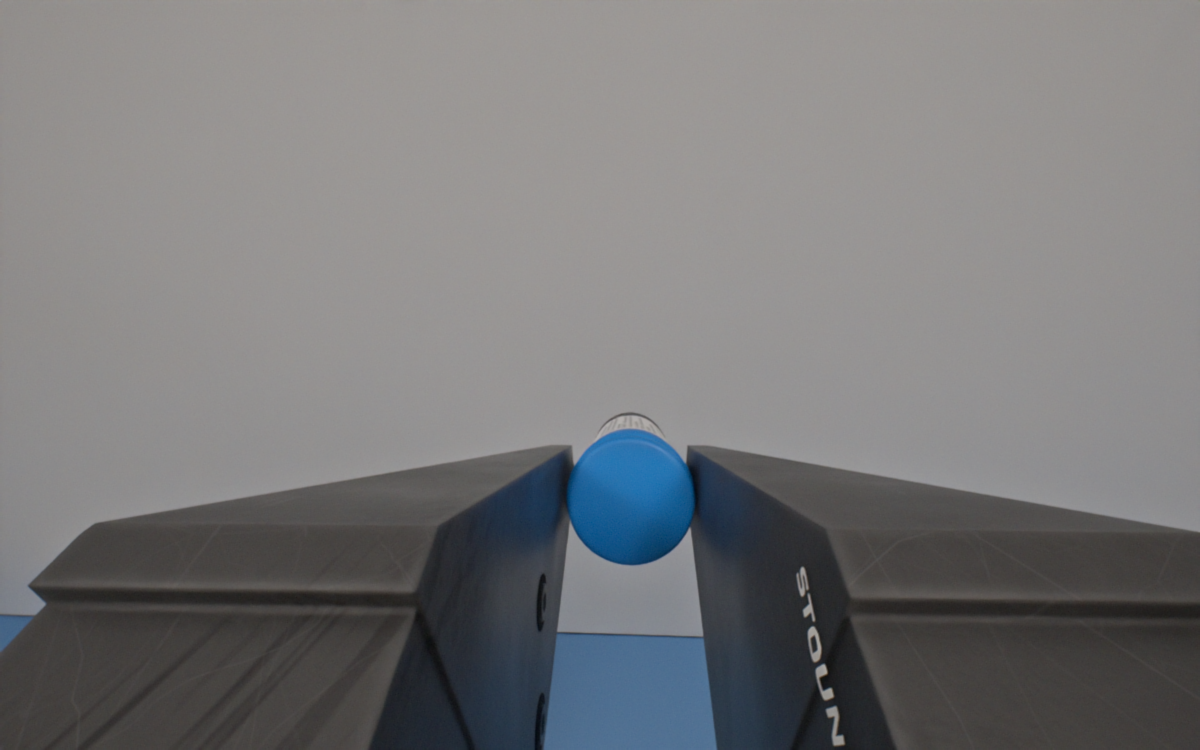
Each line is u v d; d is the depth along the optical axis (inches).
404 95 6.61
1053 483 11.35
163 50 6.40
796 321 8.72
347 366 9.99
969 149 6.71
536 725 3.01
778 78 6.27
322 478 12.66
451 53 6.27
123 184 7.64
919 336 8.81
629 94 6.47
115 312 9.35
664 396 10.11
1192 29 5.74
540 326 9.08
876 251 7.77
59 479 13.30
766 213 7.45
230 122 6.96
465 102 6.63
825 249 7.79
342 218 7.84
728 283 8.28
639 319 8.86
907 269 7.95
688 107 6.54
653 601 16.47
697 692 17.06
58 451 12.44
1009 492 11.65
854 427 10.44
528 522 2.81
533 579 2.96
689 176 7.14
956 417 10.10
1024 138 6.59
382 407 10.75
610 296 8.57
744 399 10.06
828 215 7.42
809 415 10.27
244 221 7.96
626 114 6.64
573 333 9.15
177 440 11.90
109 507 14.15
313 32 6.19
